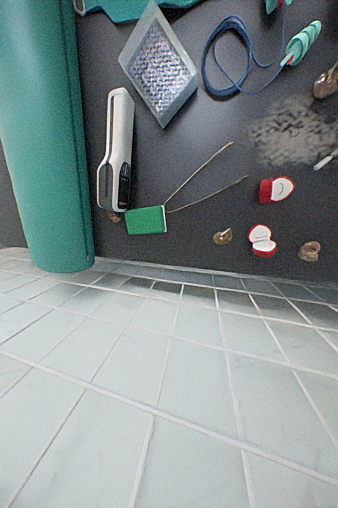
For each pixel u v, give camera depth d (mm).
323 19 190
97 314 381
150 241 369
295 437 179
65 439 173
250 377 243
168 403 208
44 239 336
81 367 253
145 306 416
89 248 399
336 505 138
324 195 249
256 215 287
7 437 174
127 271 650
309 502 139
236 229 305
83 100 299
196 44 229
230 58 224
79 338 309
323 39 195
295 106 221
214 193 278
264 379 240
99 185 288
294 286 548
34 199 304
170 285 536
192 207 314
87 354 275
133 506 106
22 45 221
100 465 156
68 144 290
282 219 278
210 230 320
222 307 419
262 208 281
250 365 262
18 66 228
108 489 143
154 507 135
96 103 295
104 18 246
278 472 154
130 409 201
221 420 192
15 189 311
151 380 235
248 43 209
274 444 173
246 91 232
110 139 261
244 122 245
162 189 318
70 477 149
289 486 147
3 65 227
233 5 205
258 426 187
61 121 271
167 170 303
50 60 238
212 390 224
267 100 229
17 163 282
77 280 559
